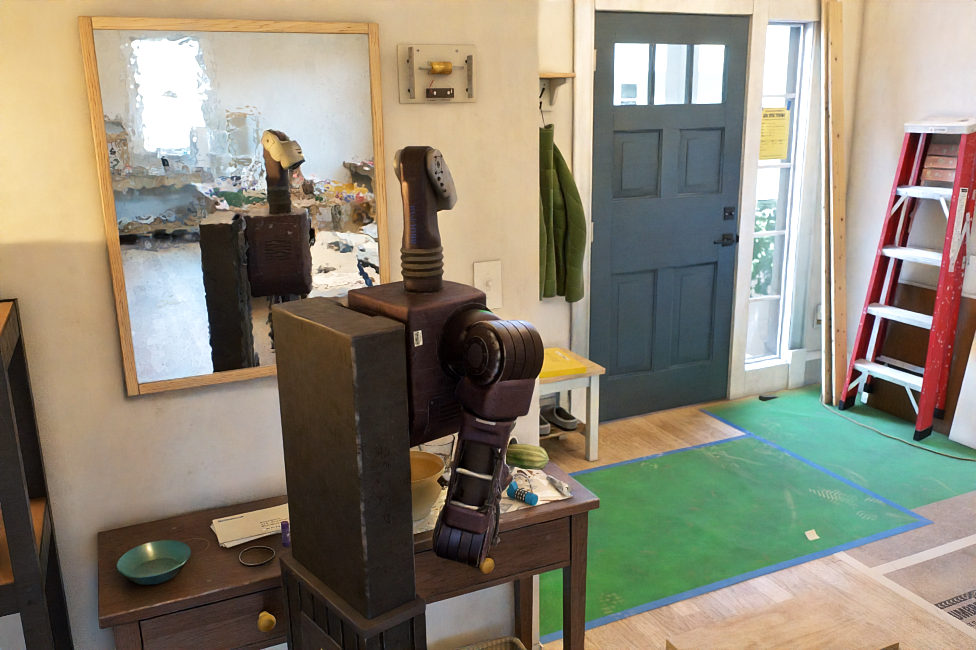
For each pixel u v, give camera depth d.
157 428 1.728
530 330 1.179
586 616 2.733
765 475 3.734
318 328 1.141
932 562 3.017
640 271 4.251
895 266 4.334
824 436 4.153
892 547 3.122
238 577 1.532
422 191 1.213
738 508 3.437
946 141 4.122
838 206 4.424
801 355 4.810
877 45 4.416
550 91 3.782
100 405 1.672
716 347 4.568
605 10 3.833
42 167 1.536
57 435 1.651
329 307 1.224
